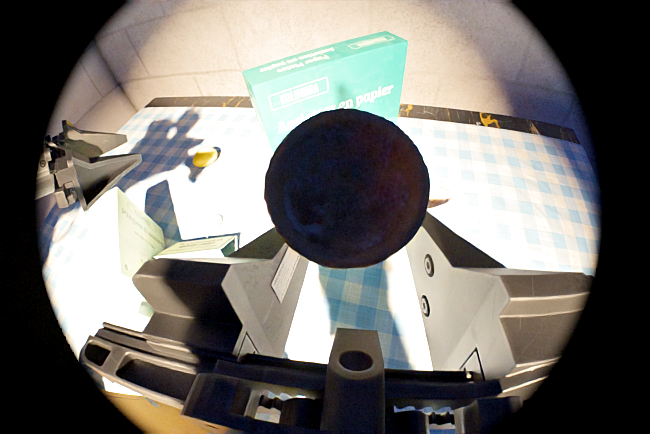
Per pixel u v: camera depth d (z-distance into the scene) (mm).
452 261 71
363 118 64
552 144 490
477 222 401
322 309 348
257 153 565
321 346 320
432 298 84
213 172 543
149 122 719
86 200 232
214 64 761
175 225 466
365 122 64
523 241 371
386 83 362
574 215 383
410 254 106
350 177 80
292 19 606
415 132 551
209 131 641
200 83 833
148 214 492
